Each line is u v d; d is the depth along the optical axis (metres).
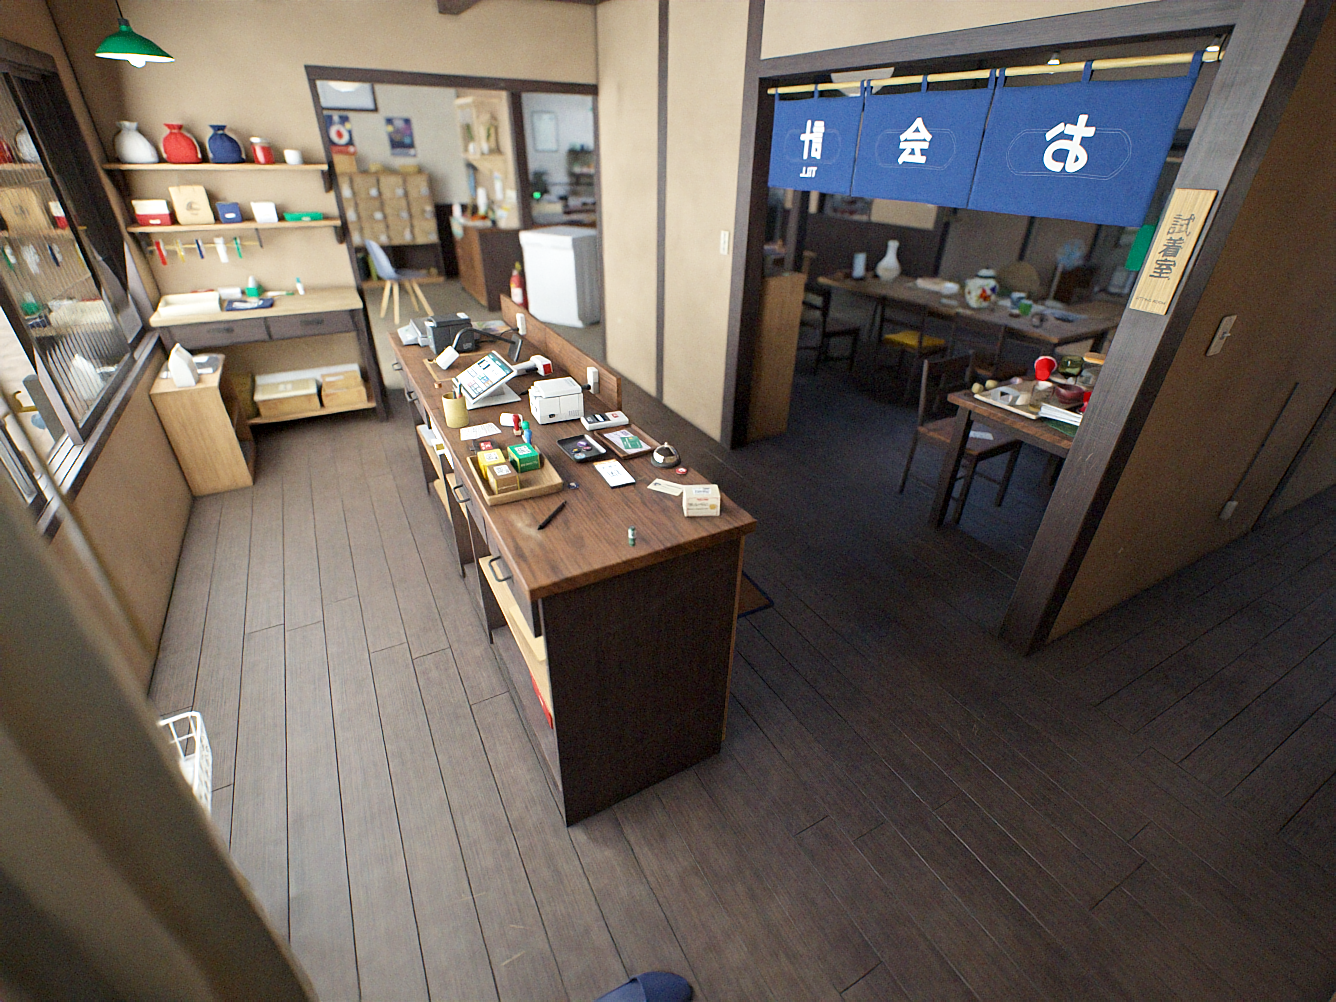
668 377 4.345
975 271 7.058
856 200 10.834
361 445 3.783
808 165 2.787
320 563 2.736
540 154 8.244
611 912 1.524
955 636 2.417
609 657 1.475
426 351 2.596
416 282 7.904
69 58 3.027
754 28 2.797
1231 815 1.783
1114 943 1.487
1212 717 2.095
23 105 2.402
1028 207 1.988
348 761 1.875
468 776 1.841
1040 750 1.965
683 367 4.122
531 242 6.000
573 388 1.938
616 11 3.817
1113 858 1.667
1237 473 2.604
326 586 2.598
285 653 2.259
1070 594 2.272
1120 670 2.277
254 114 3.454
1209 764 1.932
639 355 4.678
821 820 1.751
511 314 2.923
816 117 2.681
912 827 1.733
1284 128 1.519
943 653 2.334
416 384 2.249
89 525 1.982
